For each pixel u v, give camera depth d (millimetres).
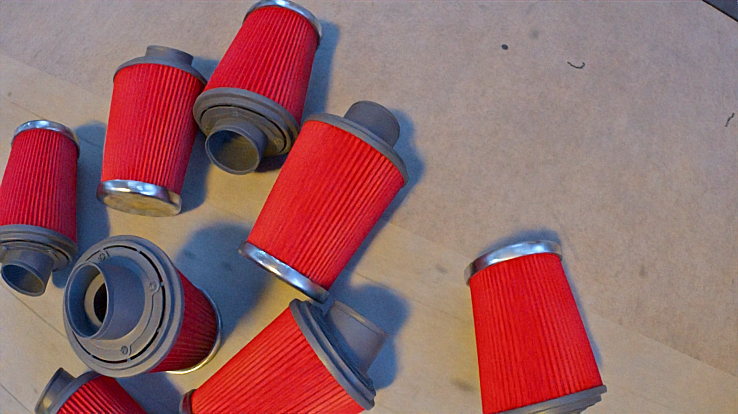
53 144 391
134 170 368
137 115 373
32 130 386
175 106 389
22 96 484
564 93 454
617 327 384
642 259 401
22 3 538
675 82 457
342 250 358
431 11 489
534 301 320
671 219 411
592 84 457
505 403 306
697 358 370
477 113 449
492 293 337
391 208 424
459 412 370
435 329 392
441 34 479
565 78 460
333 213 348
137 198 385
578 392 288
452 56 470
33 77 492
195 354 351
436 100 455
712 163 427
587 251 406
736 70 463
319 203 346
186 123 400
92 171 447
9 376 385
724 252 399
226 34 490
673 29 480
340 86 463
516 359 309
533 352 306
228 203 431
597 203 419
